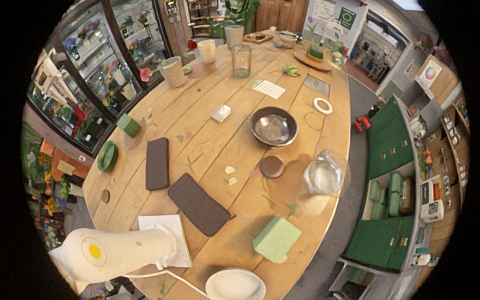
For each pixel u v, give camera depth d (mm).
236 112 512
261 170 394
